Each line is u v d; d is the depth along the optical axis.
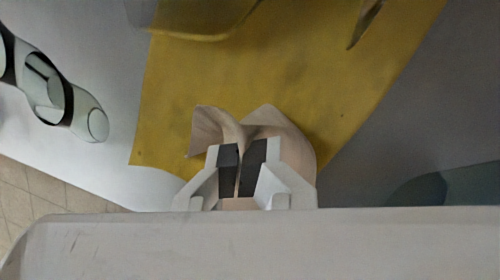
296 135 0.108
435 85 0.145
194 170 0.225
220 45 0.167
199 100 0.191
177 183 0.239
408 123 0.158
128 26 0.179
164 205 0.259
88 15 0.184
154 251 0.051
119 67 0.197
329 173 0.190
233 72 0.173
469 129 0.150
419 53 0.140
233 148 0.068
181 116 0.202
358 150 0.175
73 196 1.275
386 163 0.174
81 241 0.061
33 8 0.194
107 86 0.209
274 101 0.175
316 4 0.142
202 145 0.132
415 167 0.170
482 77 0.137
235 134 0.065
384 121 0.161
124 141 0.233
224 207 0.168
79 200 1.277
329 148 0.180
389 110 0.158
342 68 0.153
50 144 0.264
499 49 0.129
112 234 0.058
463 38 0.131
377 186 0.184
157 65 0.187
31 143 0.272
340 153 0.180
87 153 0.255
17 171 1.310
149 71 0.190
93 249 0.058
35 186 1.329
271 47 0.159
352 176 0.186
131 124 0.221
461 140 0.154
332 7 0.140
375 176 0.181
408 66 0.144
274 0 0.147
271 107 0.174
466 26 0.129
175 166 0.229
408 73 0.145
